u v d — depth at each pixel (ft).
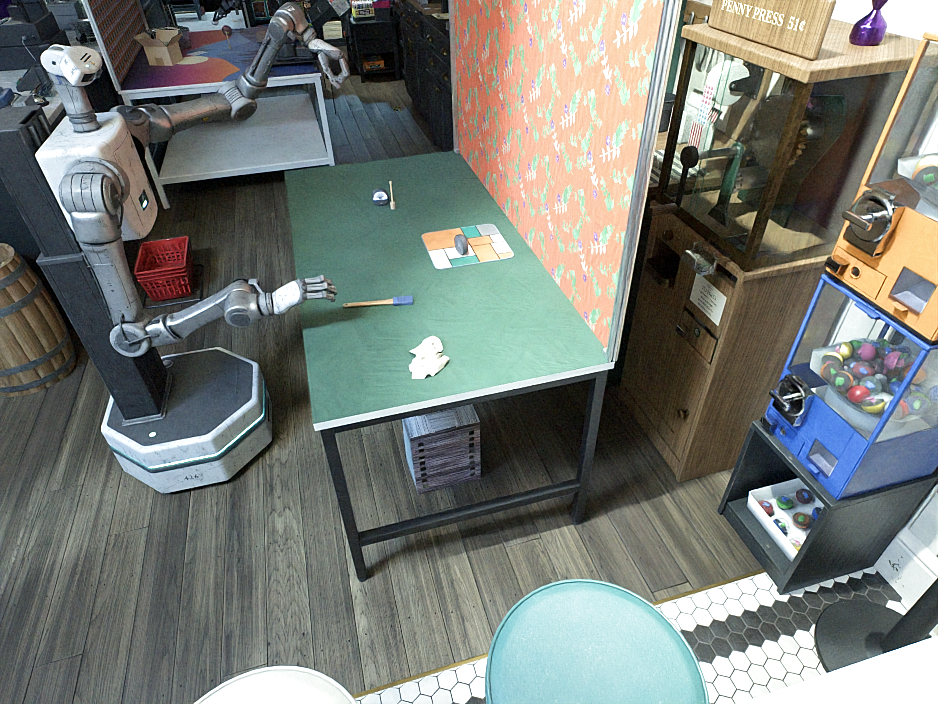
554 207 5.835
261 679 3.187
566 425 7.878
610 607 3.435
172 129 6.304
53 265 5.596
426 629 5.815
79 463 7.562
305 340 5.498
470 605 5.993
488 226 7.139
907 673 2.135
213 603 6.076
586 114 4.827
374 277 6.322
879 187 4.152
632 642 3.273
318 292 5.205
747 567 6.256
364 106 18.622
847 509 5.222
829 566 5.907
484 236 6.948
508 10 6.040
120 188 5.101
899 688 2.098
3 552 6.600
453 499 6.997
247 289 5.314
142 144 6.049
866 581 6.116
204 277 10.961
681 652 3.245
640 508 6.846
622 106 4.273
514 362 5.190
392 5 19.968
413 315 5.769
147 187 5.830
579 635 3.306
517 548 6.478
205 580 6.274
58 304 9.489
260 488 7.186
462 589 6.126
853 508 5.243
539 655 3.230
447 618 5.895
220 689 3.179
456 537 6.600
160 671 5.578
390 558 6.418
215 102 6.579
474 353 5.298
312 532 6.693
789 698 2.077
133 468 7.026
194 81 11.941
